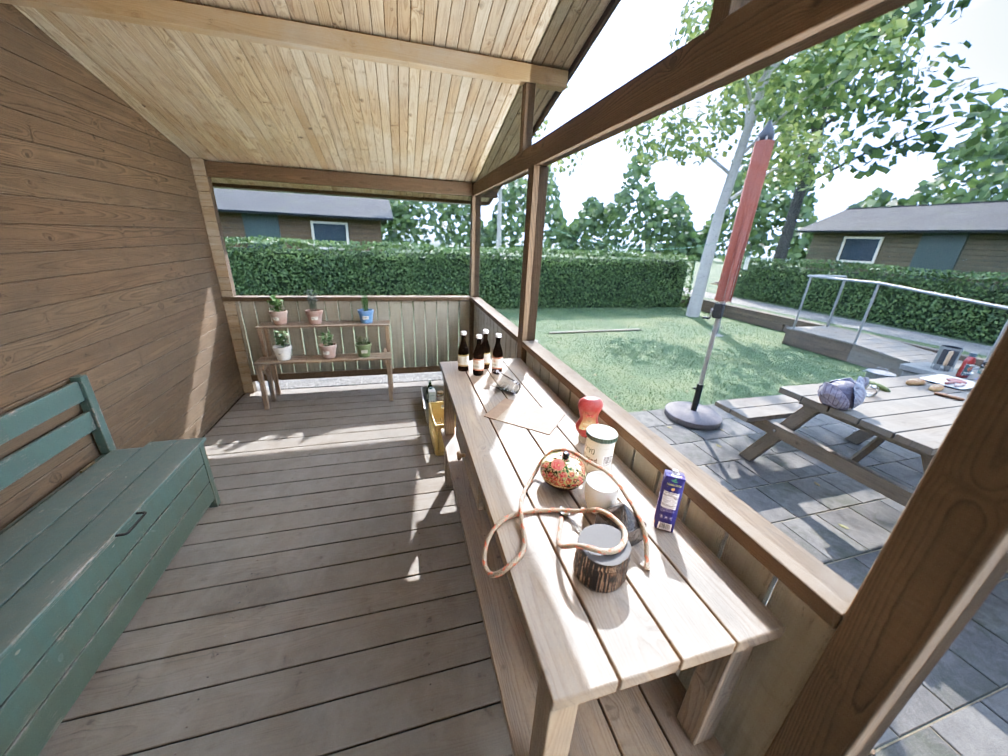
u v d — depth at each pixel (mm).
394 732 1186
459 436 1510
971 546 475
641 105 1069
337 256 7150
